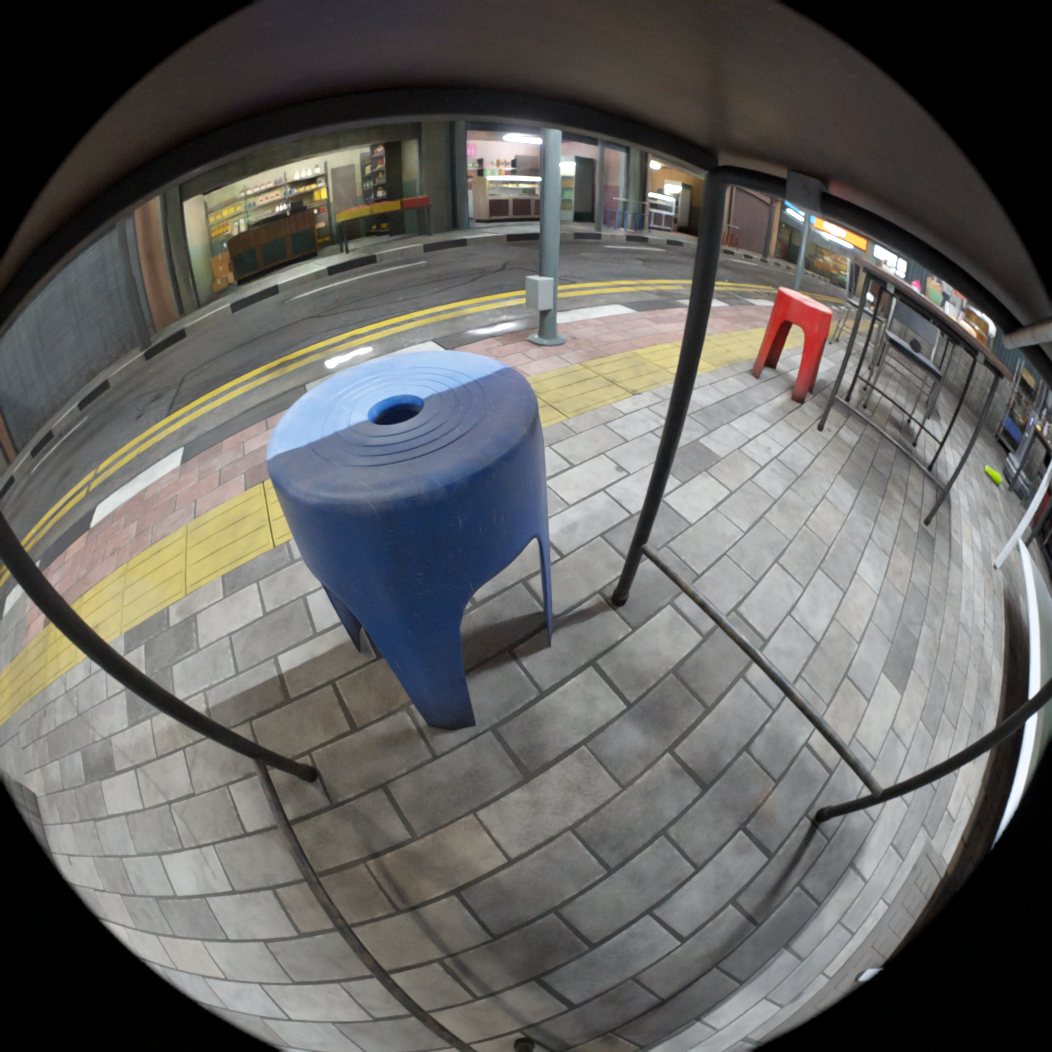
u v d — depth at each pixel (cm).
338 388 40.1
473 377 40.0
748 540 83.4
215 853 32.2
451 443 31.9
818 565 77.4
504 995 22.0
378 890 35.7
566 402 123.9
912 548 78.5
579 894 36.9
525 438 32.6
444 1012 17.9
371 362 43.6
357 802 46.5
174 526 86.8
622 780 50.2
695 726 55.5
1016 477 97.4
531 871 40.0
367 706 58.6
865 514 89.6
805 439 115.9
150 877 19.2
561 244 427.8
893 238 11.8
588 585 76.1
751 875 33.6
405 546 29.8
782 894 28.4
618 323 184.1
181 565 76.8
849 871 25.4
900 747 40.3
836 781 41.3
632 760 52.4
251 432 119.0
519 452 32.0
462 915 34.0
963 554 73.8
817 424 124.9
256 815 40.7
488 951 29.1
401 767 51.6
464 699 49.7
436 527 29.7
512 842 43.5
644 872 38.3
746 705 56.5
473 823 45.7
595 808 47.3
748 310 248.3
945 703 41.7
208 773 43.5
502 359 147.3
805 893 26.5
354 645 66.6
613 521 88.0
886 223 11.5
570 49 6.3
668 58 5.4
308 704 57.6
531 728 57.1
